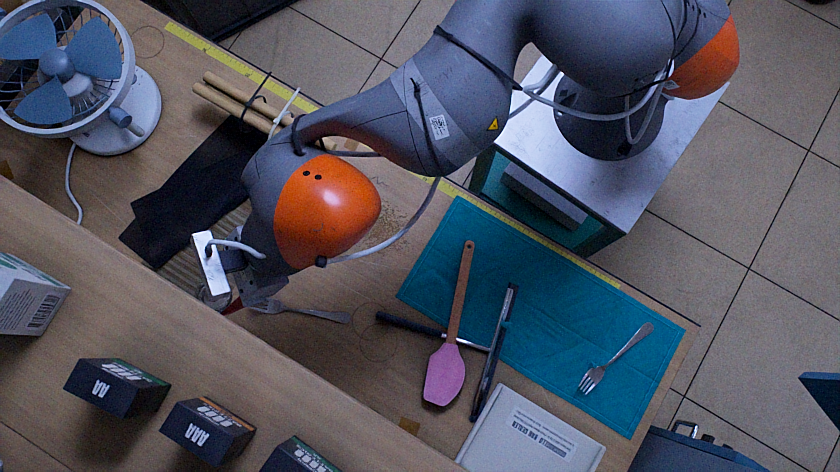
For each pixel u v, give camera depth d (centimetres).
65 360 64.6
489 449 104.1
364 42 218.6
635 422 112.1
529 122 140.1
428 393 109.6
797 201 209.1
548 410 112.4
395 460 63.1
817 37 220.5
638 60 65.8
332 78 215.9
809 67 218.3
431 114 69.1
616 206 136.6
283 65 216.7
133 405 57.3
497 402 105.5
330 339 114.5
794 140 213.2
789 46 219.8
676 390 197.1
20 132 121.5
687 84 97.9
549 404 112.6
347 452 63.2
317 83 215.5
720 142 212.8
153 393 60.6
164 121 122.2
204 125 122.1
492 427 104.8
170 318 65.6
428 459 63.1
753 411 196.1
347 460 63.0
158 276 66.6
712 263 204.8
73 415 63.6
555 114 139.4
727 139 213.0
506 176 179.5
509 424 104.9
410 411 112.2
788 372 198.4
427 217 119.0
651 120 127.5
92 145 118.9
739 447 194.0
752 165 211.4
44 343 65.0
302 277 116.6
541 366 113.8
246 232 82.4
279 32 219.0
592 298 116.2
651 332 114.9
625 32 64.3
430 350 114.3
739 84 216.9
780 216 208.1
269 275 85.0
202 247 84.4
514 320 115.3
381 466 63.0
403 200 119.6
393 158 73.0
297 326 114.9
